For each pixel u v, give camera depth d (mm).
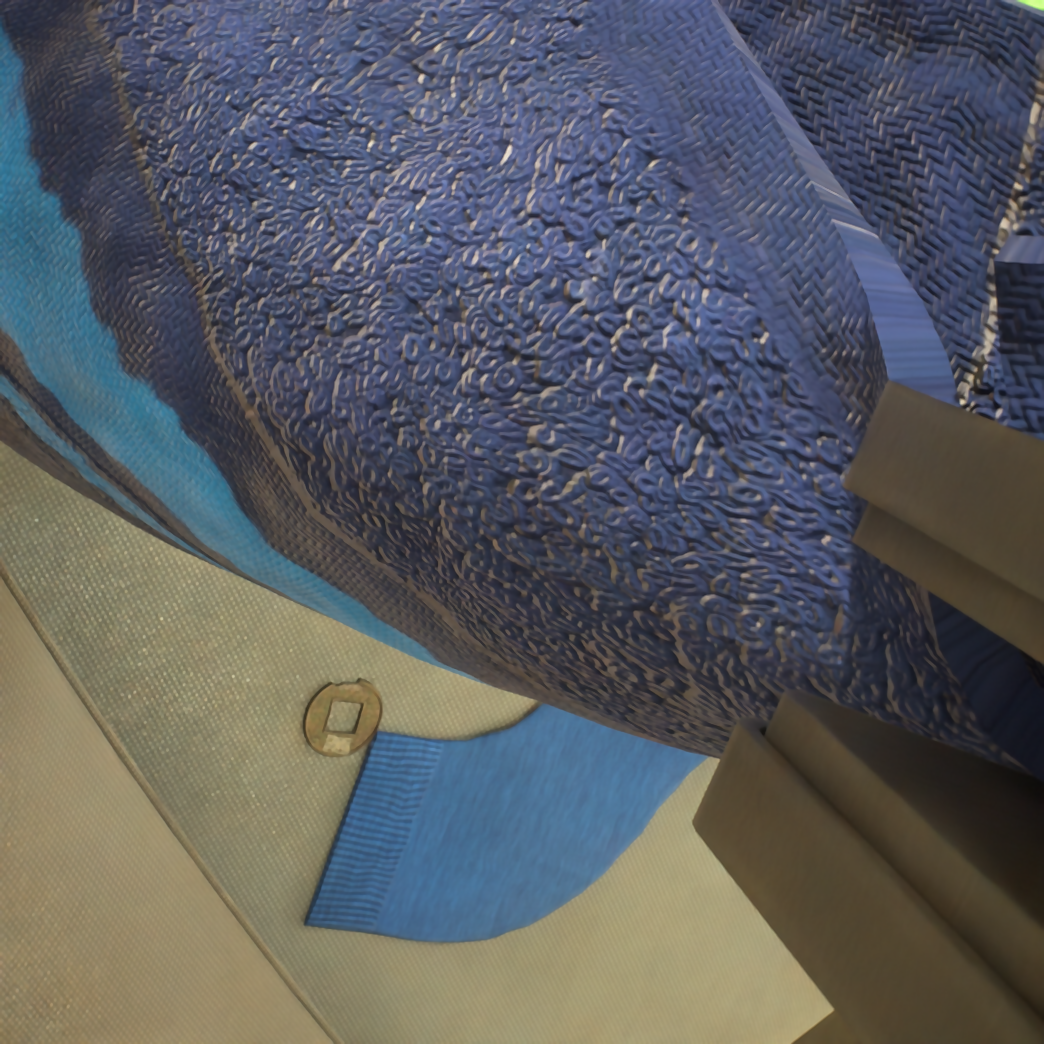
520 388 122
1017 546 67
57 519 496
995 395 114
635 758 622
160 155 150
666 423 115
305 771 562
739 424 111
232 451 144
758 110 117
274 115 144
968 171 117
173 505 162
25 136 162
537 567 121
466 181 130
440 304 128
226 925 477
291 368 136
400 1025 613
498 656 132
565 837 617
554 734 601
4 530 490
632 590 116
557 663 126
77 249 156
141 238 150
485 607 128
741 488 110
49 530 496
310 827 569
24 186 162
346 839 574
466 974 620
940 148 119
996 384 114
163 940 429
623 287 119
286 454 138
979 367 115
